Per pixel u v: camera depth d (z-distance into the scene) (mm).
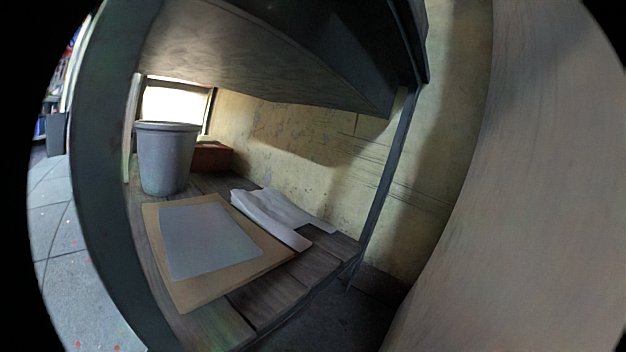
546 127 78
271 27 125
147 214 321
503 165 172
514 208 117
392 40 300
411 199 548
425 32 376
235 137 969
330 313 532
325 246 533
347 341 440
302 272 399
